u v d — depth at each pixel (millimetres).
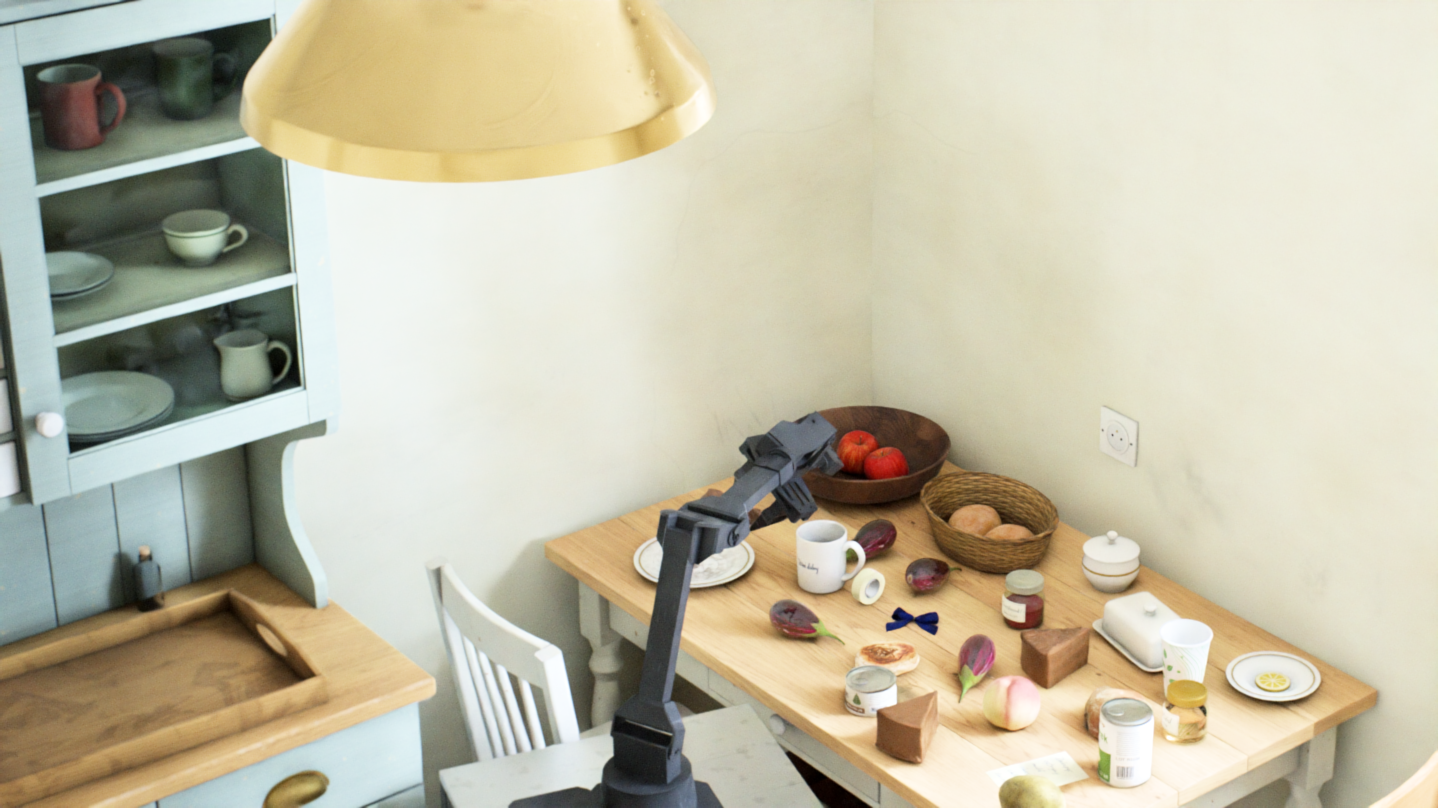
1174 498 4411
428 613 4442
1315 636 4239
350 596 4325
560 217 4374
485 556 4486
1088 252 4421
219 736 3685
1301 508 4191
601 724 4587
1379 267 3941
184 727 3645
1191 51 4124
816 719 4013
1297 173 4019
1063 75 4359
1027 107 4446
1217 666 4182
